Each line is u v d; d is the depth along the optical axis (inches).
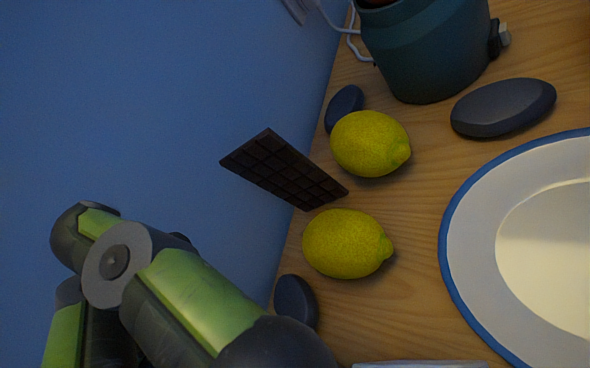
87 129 9.58
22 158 8.41
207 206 13.08
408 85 12.32
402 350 10.14
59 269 9.13
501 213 9.47
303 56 17.88
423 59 10.81
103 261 2.05
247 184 14.80
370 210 13.03
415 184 12.08
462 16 9.64
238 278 14.53
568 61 10.07
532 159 9.21
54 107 8.92
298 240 15.18
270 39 15.73
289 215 17.31
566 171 8.70
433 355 9.49
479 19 10.14
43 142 8.75
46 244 8.87
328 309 12.58
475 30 10.29
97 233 2.28
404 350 10.10
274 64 16.01
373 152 11.30
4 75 8.09
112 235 2.15
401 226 11.81
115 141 10.21
